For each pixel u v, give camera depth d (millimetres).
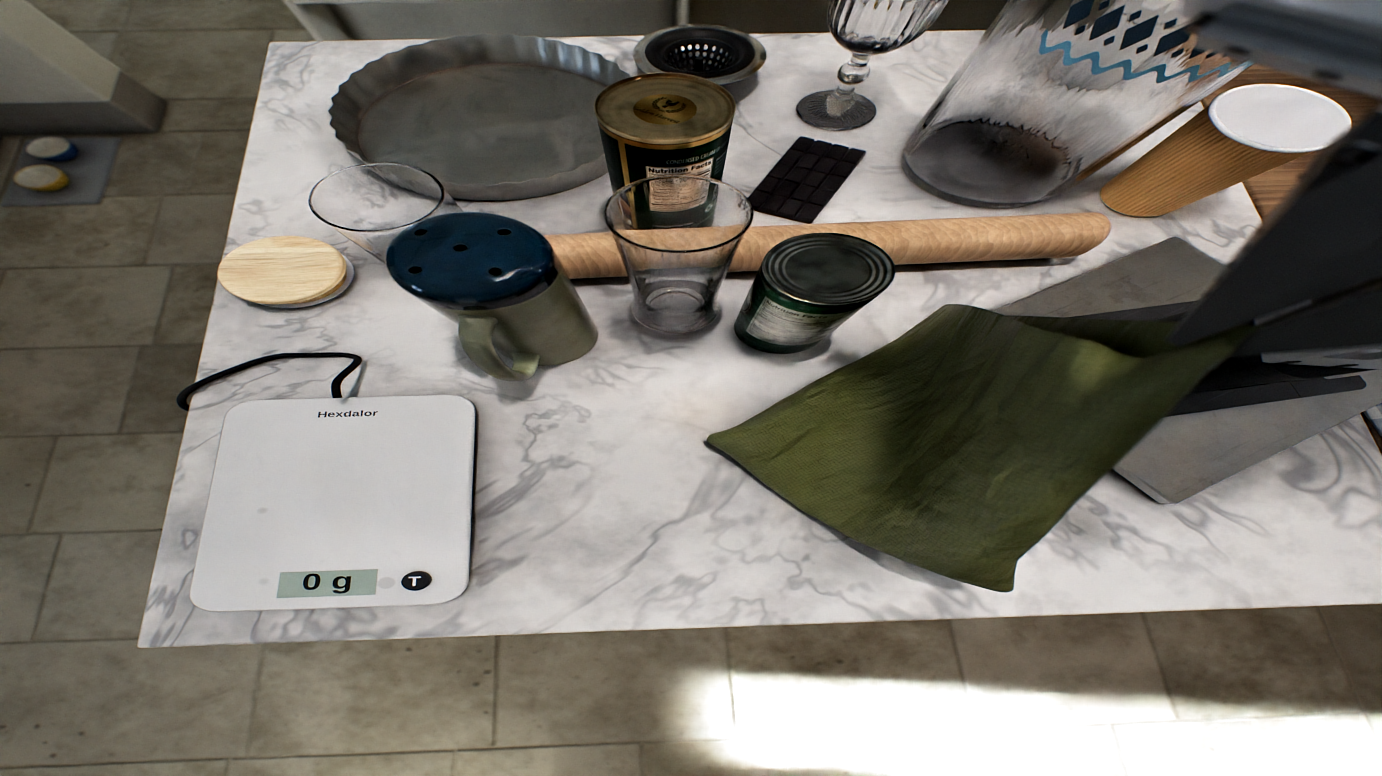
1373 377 331
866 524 282
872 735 1052
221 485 302
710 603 300
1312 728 1061
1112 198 380
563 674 1082
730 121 257
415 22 1171
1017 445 176
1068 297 348
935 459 235
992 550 208
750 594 302
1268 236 104
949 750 1045
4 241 1397
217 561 288
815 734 1054
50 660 1083
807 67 429
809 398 316
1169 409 134
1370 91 93
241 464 305
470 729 1049
